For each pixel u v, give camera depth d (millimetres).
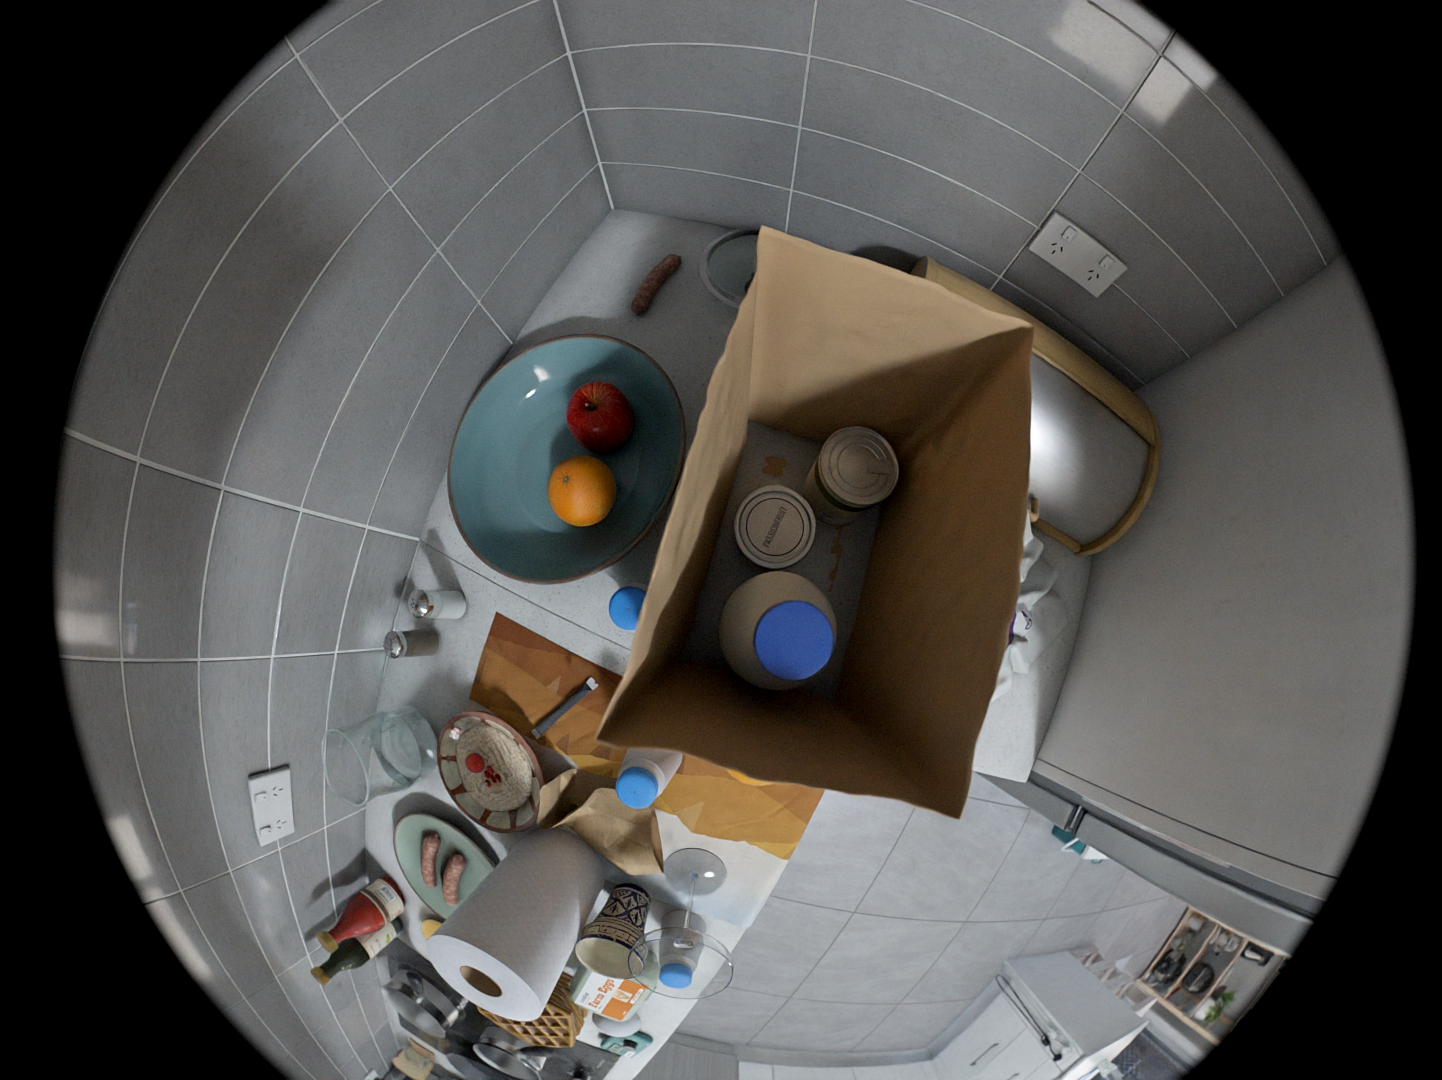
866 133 290
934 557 285
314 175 103
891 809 1259
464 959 195
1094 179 190
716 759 172
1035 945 1132
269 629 239
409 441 390
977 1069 643
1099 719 357
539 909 283
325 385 242
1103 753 326
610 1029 328
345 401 275
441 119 175
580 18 164
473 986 191
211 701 153
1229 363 211
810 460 482
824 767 195
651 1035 378
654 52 227
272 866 189
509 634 457
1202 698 213
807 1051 1075
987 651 186
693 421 487
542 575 407
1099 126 127
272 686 245
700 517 278
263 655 231
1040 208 272
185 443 103
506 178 309
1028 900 1180
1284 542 139
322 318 204
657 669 302
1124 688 335
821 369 328
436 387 398
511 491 466
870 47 174
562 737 444
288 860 224
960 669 208
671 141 373
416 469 420
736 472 480
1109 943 1078
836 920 1201
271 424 195
